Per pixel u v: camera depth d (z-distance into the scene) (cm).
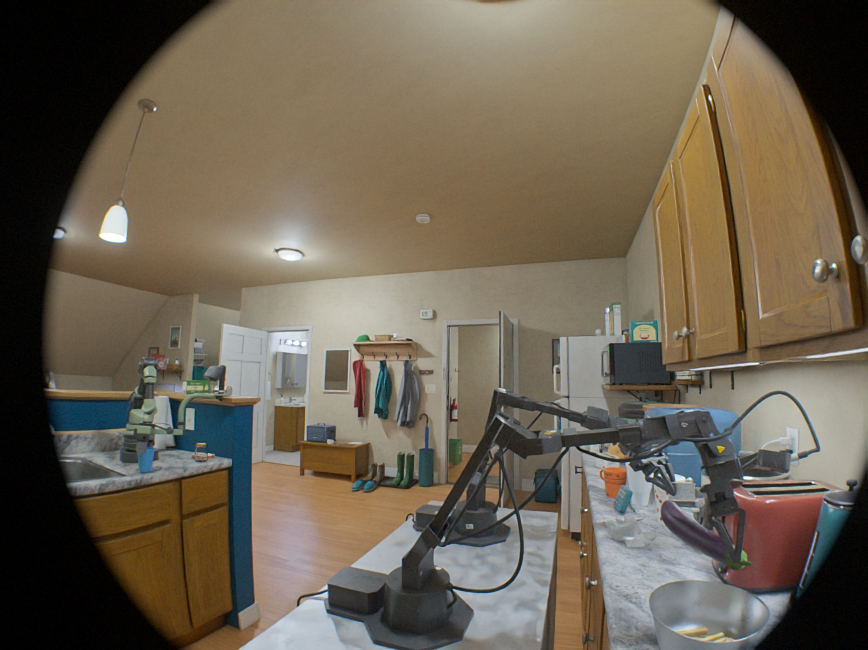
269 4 122.6
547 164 245.4
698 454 117.3
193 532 148.7
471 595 75.1
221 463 166.9
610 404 293.6
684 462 118.2
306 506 362.3
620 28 136.7
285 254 414.5
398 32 143.4
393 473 480.9
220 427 177.5
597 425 98.8
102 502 111.1
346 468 462.4
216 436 177.7
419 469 453.1
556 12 132.0
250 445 184.1
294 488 421.0
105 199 265.5
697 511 89.7
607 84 170.3
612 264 433.3
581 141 218.5
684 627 51.2
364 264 471.0
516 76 168.7
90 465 131.8
